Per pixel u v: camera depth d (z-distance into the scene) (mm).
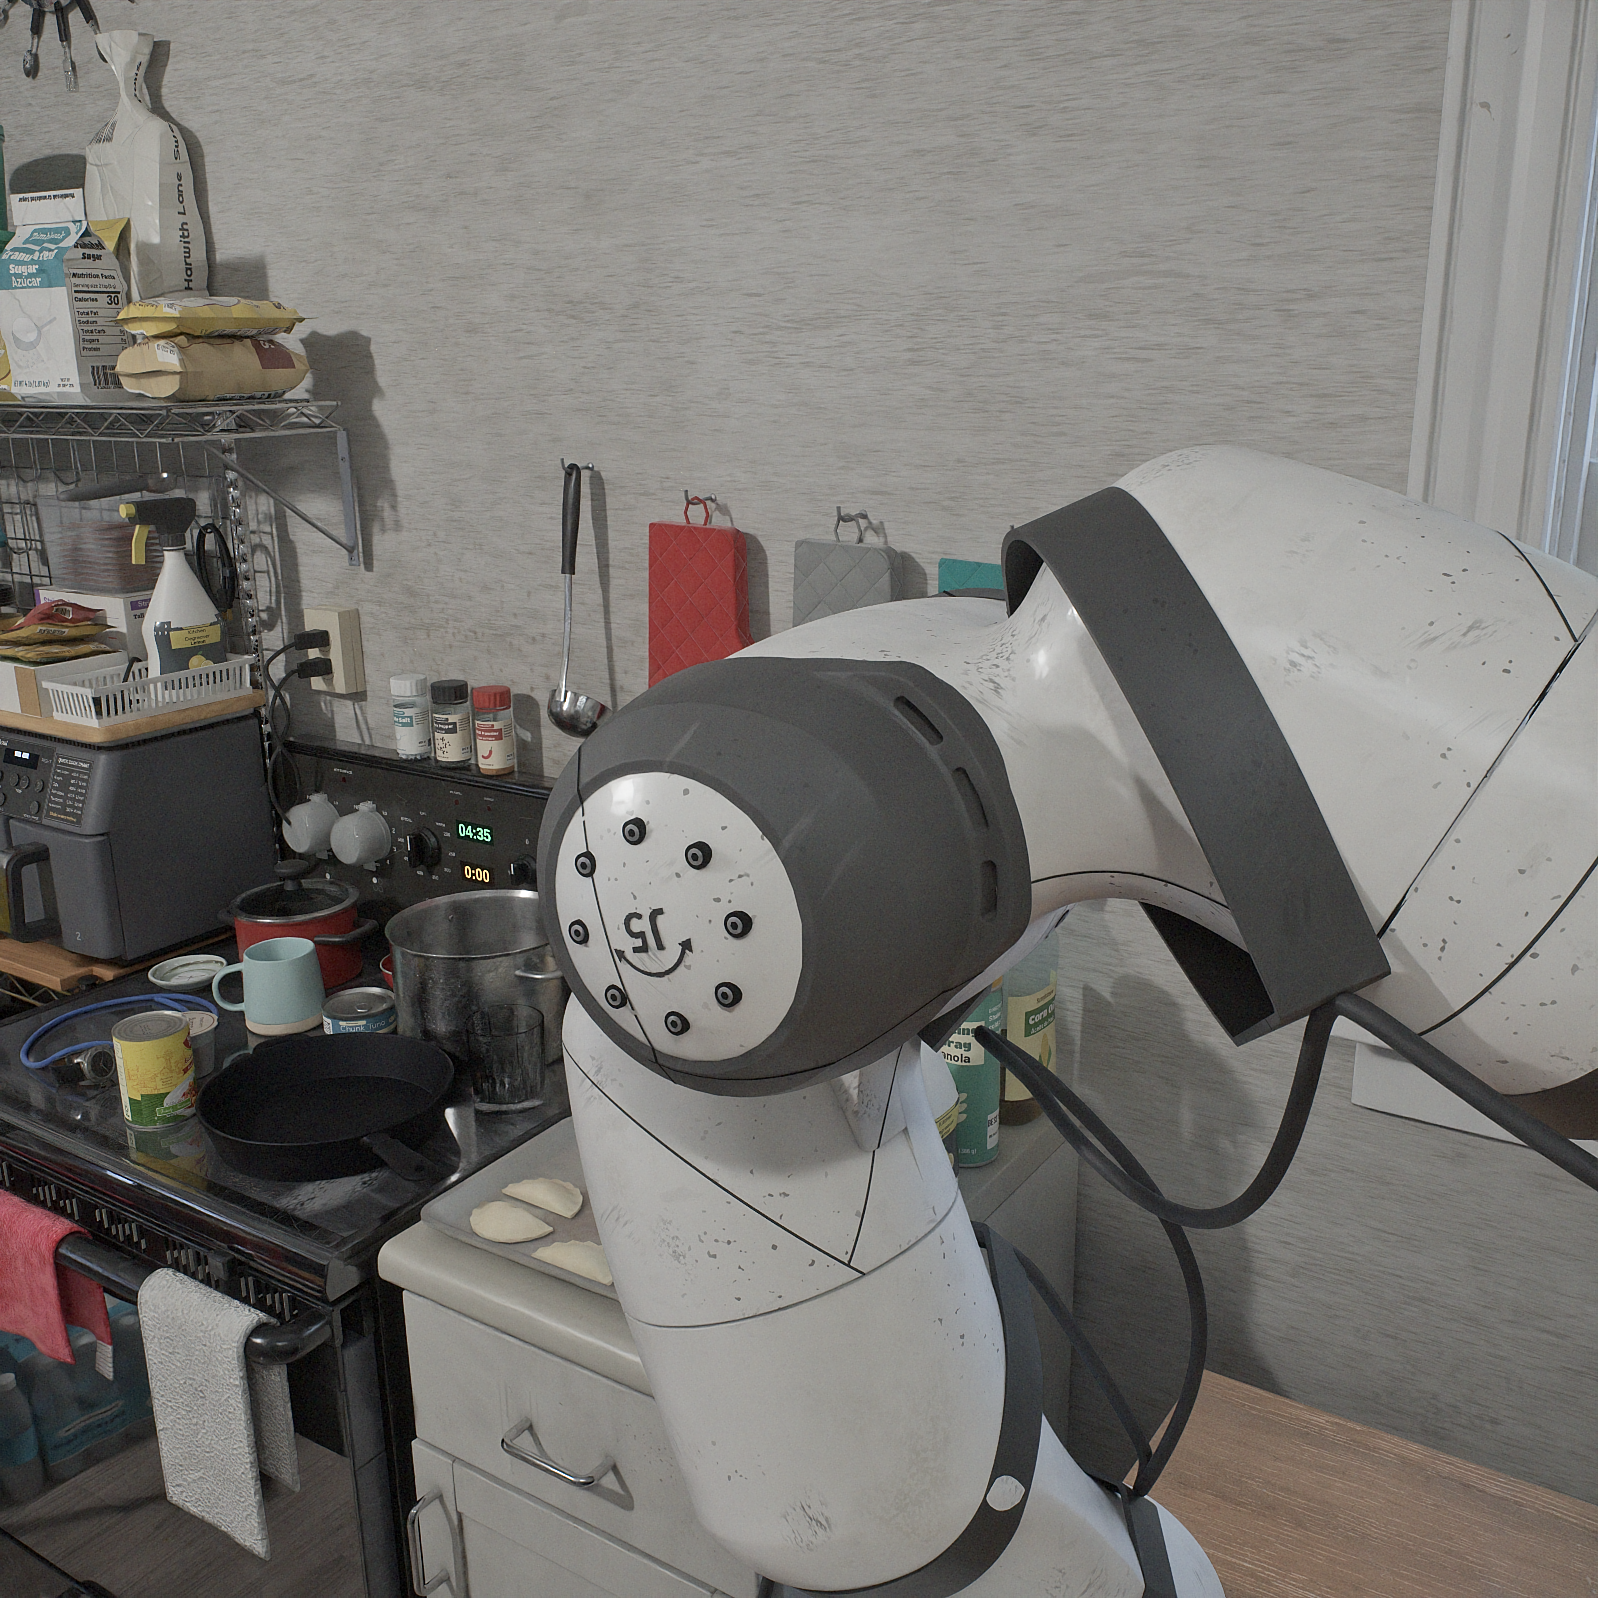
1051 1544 479
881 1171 447
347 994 1915
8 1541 1967
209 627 2089
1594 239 1264
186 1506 1531
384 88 1916
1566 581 323
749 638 1783
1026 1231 1626
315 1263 1423
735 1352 439
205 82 2085
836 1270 437
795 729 337
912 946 337
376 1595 1538
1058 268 1505
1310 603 321
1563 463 1307
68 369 1911
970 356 1577
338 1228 1466
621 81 1725
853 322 1640
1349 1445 1156
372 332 2027
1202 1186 1661
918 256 1582
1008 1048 474
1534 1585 1024
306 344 2100
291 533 2209
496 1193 1512
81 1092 1746
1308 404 1408
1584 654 307
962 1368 454
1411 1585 1026
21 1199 1641
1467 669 308
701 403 1771
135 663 2102
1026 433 1564
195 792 2092
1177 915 403
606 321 1816
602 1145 453
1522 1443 1535
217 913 2149
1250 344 1423
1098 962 1664
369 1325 1476
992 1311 476
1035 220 1506
